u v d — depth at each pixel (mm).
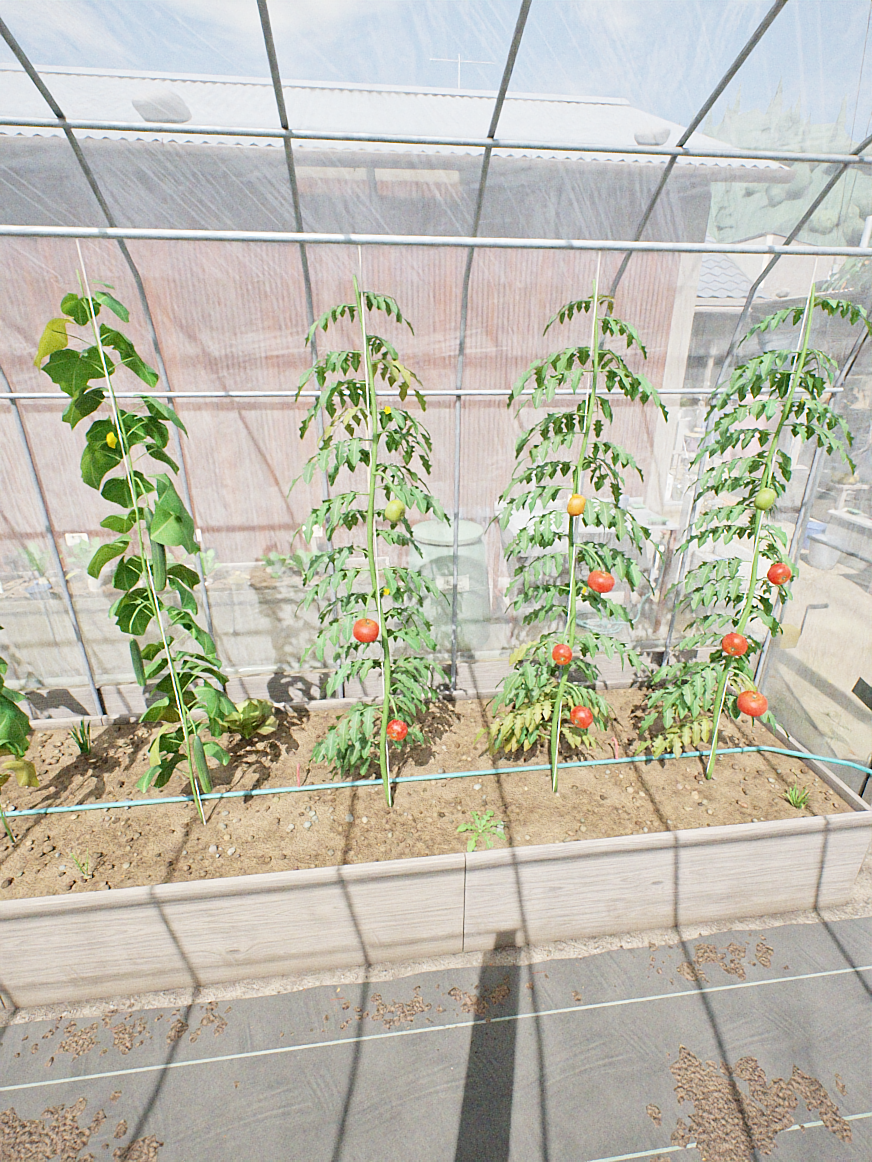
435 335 3355
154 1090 1415
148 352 3191
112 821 1761
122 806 1816
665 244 1296
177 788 1903
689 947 1758
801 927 1820
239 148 2671
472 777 1953
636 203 3222
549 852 1628
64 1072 1450
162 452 1382
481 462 3668
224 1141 1323
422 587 3409
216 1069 1457
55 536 3511
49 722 2193
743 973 1682
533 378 3513
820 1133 1338
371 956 1698
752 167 3075
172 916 1538
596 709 1729
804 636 3701
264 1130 1342
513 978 1670
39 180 2844
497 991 1633
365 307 3249
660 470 3841
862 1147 1315
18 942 1503
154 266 3040
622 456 1444
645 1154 1302
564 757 2053
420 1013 1581
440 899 1644
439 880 1614
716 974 1682
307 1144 1319
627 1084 1428
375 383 3405
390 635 1703
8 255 2947
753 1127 1347
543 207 3173
